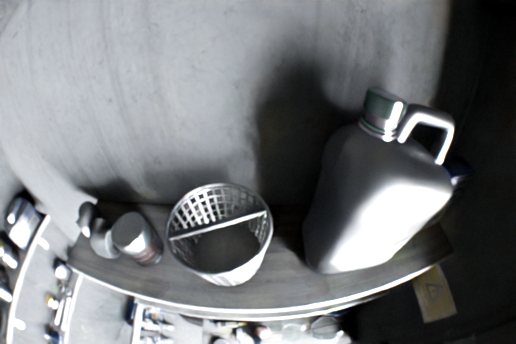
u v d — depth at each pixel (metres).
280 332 0.676
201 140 0.290
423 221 0.177
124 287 0.221
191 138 0.286
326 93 0.246
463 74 0.188
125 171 0.324
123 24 0.148
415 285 0.385
